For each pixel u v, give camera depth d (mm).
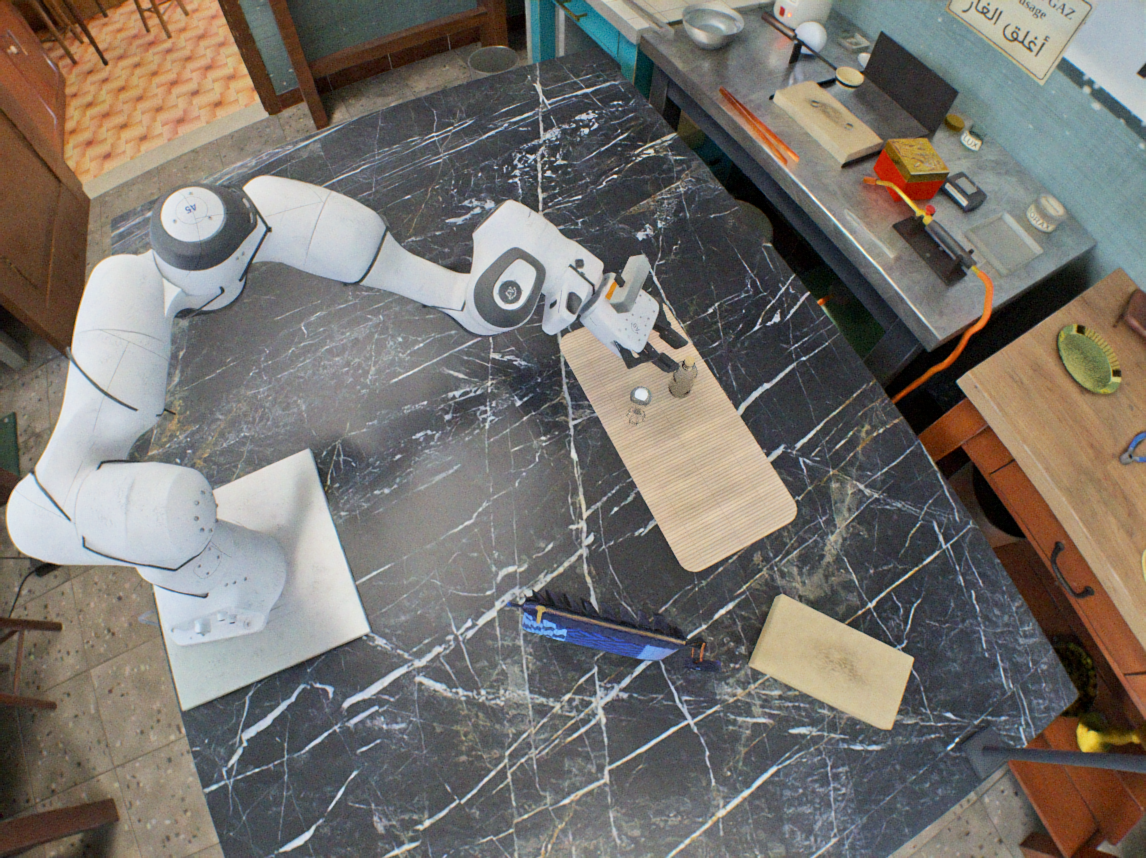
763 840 741
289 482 945
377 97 2515
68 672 1473
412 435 997
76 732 1403
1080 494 846
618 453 987
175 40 2839
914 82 1177
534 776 780
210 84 2615
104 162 2394
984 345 1522
